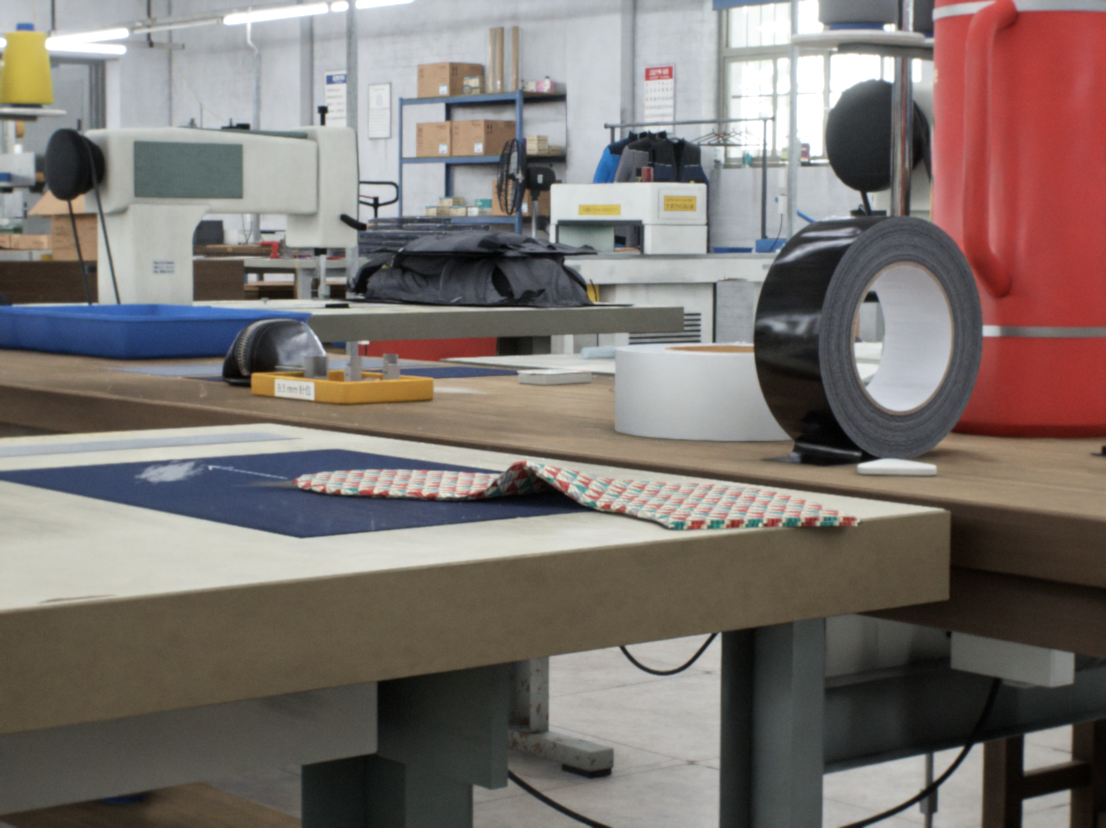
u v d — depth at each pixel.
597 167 14.715
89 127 20.226
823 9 1.769
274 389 1.664
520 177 15.149
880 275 1.224
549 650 0.884
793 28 11.483
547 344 3.800
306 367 1.701
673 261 10.627
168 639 0.779
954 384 1.268
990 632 1.101
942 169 1.410
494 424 1.453
